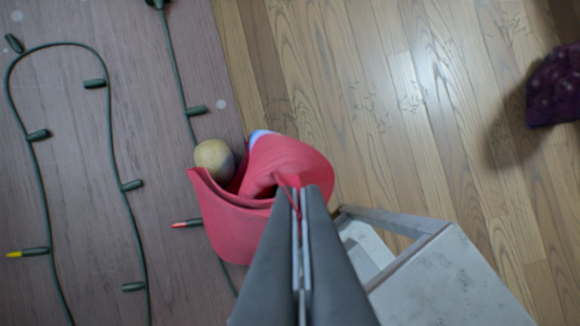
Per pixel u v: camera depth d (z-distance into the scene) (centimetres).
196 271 43.2
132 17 44.7
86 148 43.3
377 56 125.6
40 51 43.7
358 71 124.8
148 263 42.9
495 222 124.4
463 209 124.0
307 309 7.9
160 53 44.7
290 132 121.9
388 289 51.7
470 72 127.4
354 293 7.3
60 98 43.5
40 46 43.5
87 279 42.4
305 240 8.7
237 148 44.5
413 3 127.7
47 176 42.8
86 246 42.6
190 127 44.0
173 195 43.6
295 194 10.2
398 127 124.4
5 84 42.9
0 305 41.6
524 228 125.0
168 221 43.4
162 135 44.0
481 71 127.7
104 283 42.5
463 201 124.2
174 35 44.9
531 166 126.6
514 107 127.6
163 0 44.3
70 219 42.7
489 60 128.2
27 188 42.6
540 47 129.8
